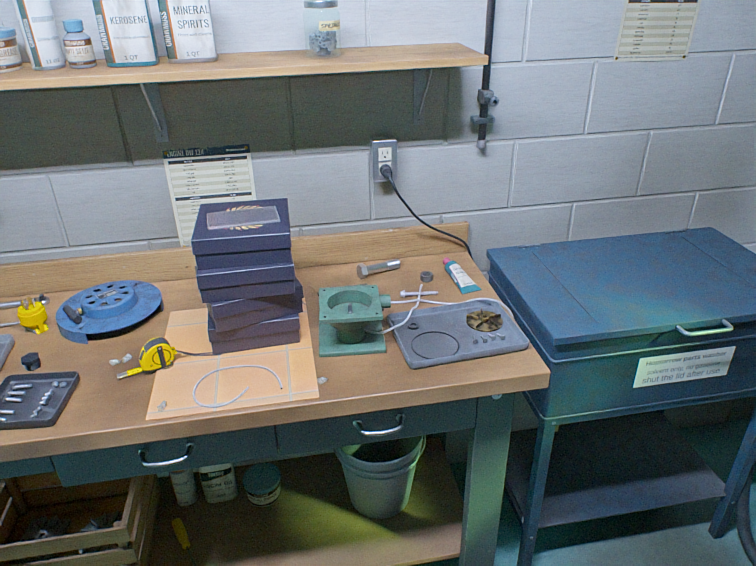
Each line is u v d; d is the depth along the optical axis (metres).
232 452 1.272
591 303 1.478
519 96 1.574
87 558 1.501
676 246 1.744
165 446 1.231
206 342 1.365
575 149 1.677
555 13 1.486
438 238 1.714
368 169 1.597
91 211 1.520
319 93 1.478
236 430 1.244
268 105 1.471
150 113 1.431
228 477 1.768
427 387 1.218
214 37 1.282
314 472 1.904
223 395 1.202
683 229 1.829
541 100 1.590
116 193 1.509
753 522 1.967
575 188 1.738
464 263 1.686
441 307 1.451
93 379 1.260
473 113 1.574
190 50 1.263
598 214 1.796
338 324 1.286
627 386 1.482
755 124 1.745
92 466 1.223
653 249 1.730
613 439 2.047
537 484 1.625
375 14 1.413
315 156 1.557
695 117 1.696
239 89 1.441
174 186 1.525
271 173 1.555
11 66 1.224
